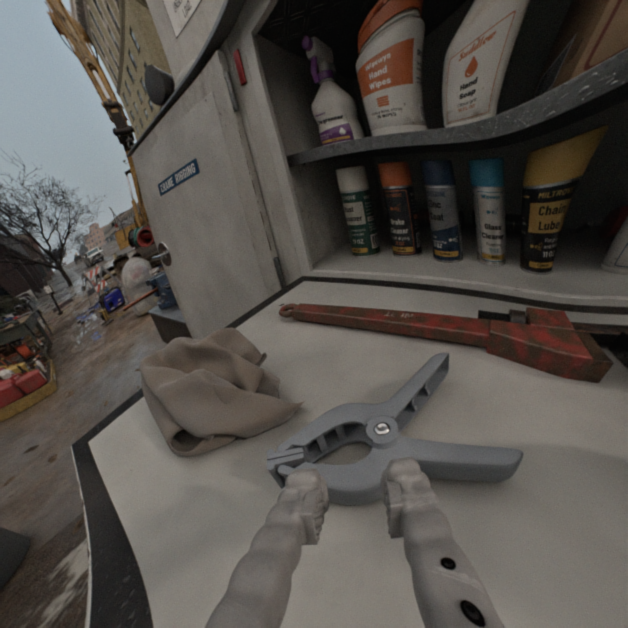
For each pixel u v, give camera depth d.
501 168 0.343
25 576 1.039
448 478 0.152
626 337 0.191
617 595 0.102
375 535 0.144
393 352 0.307
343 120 0.445
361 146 0.413
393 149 0.533
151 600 0.129
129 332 3.765
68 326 5.892
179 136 0.572
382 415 0.191
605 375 0.186
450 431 0.199
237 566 0.063
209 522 0.174
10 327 3.200
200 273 0.839
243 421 0.233
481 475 0.137
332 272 0.566
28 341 4.107
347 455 0.209
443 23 0.504
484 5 0.269
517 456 0.125
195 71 0.436
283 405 0.243
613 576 0.105
